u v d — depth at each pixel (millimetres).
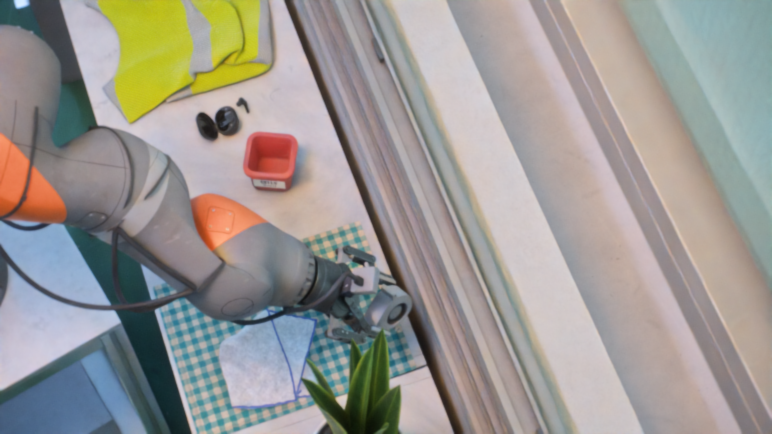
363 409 1878
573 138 2767
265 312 2265
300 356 2242
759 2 2907
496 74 2836
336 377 2234
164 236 1790
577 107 2799
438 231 2170
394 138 2246
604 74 1182
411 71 2383
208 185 2394
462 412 2165
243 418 2205
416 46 2411
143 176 1750
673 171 1140
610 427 2108
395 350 2253
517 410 2045
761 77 2826
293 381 2213
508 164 2318
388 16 2434
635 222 2683
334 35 2398
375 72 2309
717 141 1152
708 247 1109
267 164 2405
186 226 1799
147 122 2451
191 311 2288
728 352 1088
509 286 2203
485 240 2238
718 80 2824
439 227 2180
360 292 1985
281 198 2381
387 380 1877
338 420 1926
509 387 2061
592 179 2726
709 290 1092
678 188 1133
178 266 1814
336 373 2237
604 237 2669
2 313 2280
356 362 1863
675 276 1151
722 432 2494
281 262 1927
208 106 2465
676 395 2526
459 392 2133
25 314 2279
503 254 2230
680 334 2579
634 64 1186
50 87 1661
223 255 1866
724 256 1105
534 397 2065
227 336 2267
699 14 2896
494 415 2089
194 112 2459
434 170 2212
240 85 2484
